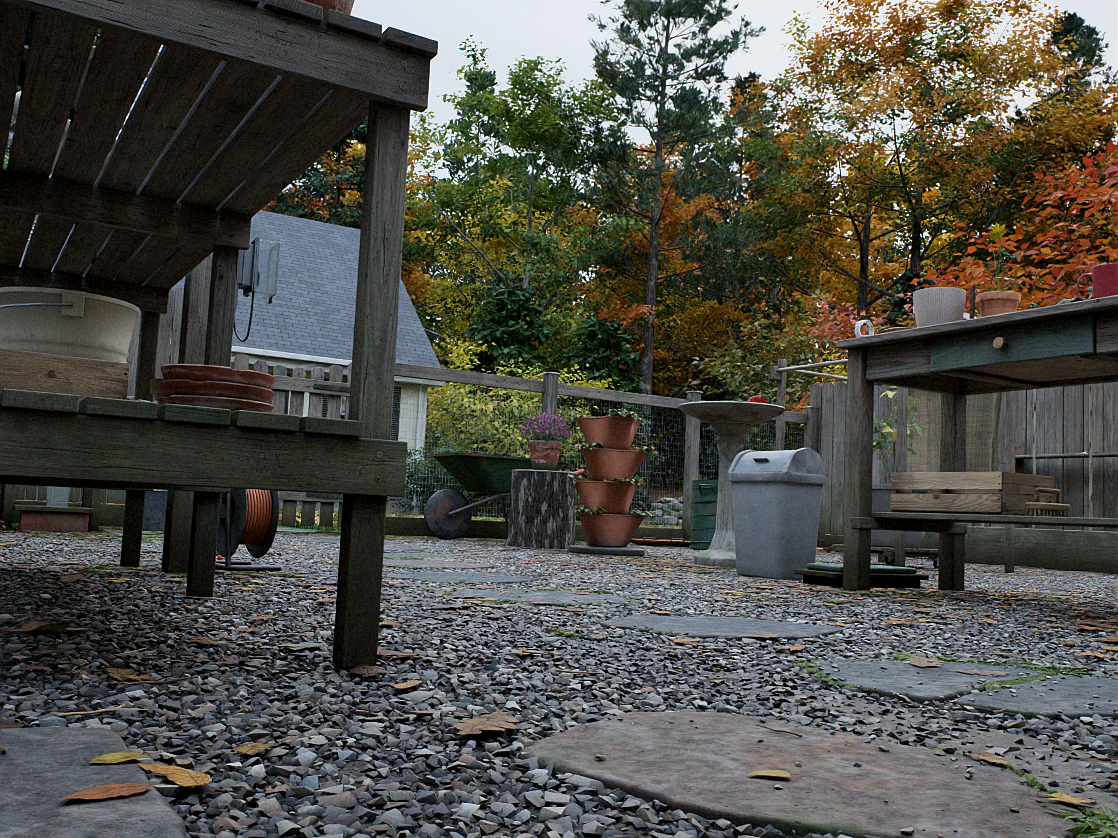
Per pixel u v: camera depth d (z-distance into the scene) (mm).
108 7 1112
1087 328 2670
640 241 40897
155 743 843
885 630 2080
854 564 3268
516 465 6774
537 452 6137
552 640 1618
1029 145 39783
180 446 1128
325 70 1237
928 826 674
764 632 1836
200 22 1163
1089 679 1423
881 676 1356
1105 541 6267
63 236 2324
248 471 1165
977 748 957
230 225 2059
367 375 1266
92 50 1594
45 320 1469
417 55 1302
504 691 1132
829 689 1256
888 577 3524
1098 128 41871
